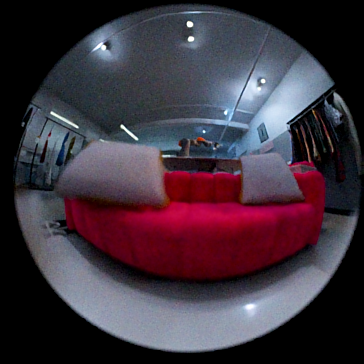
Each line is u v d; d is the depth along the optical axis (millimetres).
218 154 9254
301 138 1067
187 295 203
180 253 295
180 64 1524
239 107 3202
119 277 220
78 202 352
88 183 266
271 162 619
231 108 3139
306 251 193
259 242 259
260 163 697
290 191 397
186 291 226
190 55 1200
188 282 286
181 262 292
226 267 264
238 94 2483
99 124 3772
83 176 255
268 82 1412
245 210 446
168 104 3476
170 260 282
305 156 1018
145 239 294
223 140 6799
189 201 844
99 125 3853
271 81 1313
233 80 1900
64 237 231
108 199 331
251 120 3856
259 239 261
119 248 298
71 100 1239
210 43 763
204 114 4155
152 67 1518
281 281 131
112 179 332
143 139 6880
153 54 1060
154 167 502
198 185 845
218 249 272
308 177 329
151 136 6511
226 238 278
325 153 496
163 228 310
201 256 274
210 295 195
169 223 329
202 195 830
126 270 287
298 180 437
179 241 297
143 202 407
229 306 119
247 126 4305
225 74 1738
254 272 272
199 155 9373
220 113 3911
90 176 277
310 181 307
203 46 880
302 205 297
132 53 845
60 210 497
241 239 279
